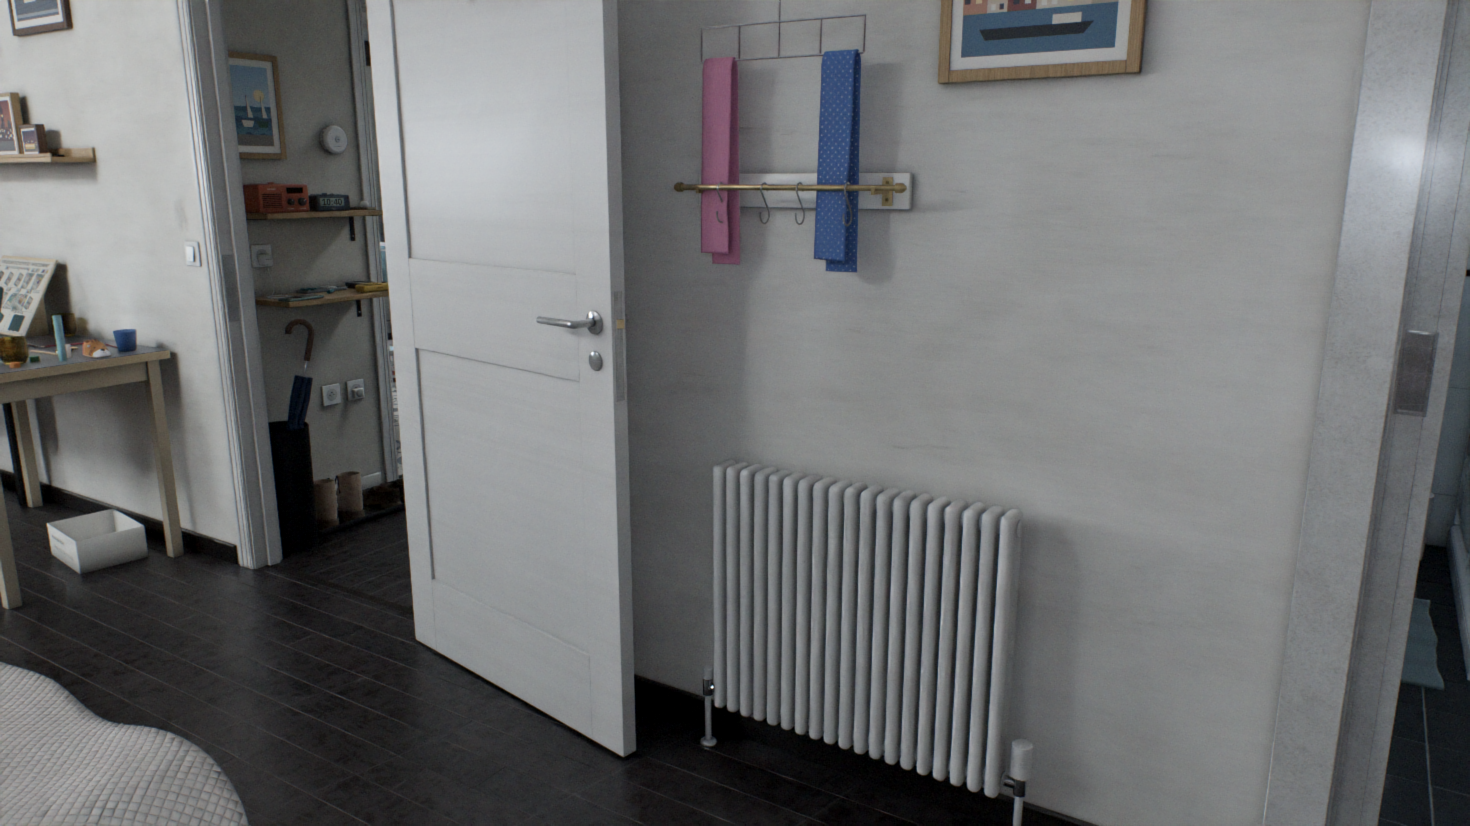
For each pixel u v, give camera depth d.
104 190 3.608
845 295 2.105
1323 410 1.657
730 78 2.071
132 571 3.528
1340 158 1.593
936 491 2.077
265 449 3.504
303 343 4.083
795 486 2.149
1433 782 2.288
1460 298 1.571
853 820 2.154
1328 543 1.690
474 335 2.507
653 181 2.313
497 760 2.378
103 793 1.183
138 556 3.639
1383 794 2.243
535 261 2.302
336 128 4.048
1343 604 1.696
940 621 2.015
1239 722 1.839
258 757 2.393
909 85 1.946
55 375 3.260
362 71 4.156
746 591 2.260
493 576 2.650
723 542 2.280
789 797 2.234
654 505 2.496
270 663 2.857
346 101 4.119
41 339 3.757
